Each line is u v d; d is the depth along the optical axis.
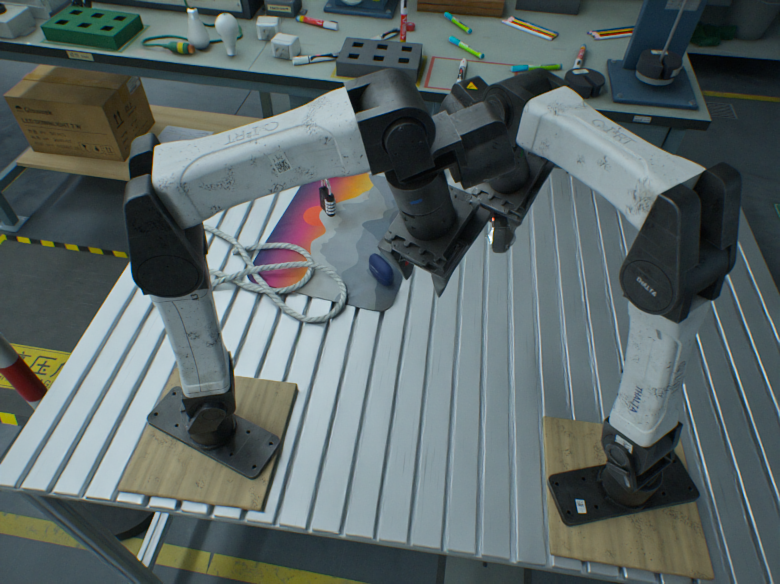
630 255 0.535
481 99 0.675
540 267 1.082
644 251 0.519
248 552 1.449
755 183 2.534
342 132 0.460
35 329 1.904
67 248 2.165
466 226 0.637
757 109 2.956
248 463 0.784
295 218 1.158
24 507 1.516
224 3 1.677
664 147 1.491
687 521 0.755
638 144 0.534
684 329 0.559
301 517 0.757
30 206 2.329
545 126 0.581
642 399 0.635
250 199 0.500
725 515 0.773
